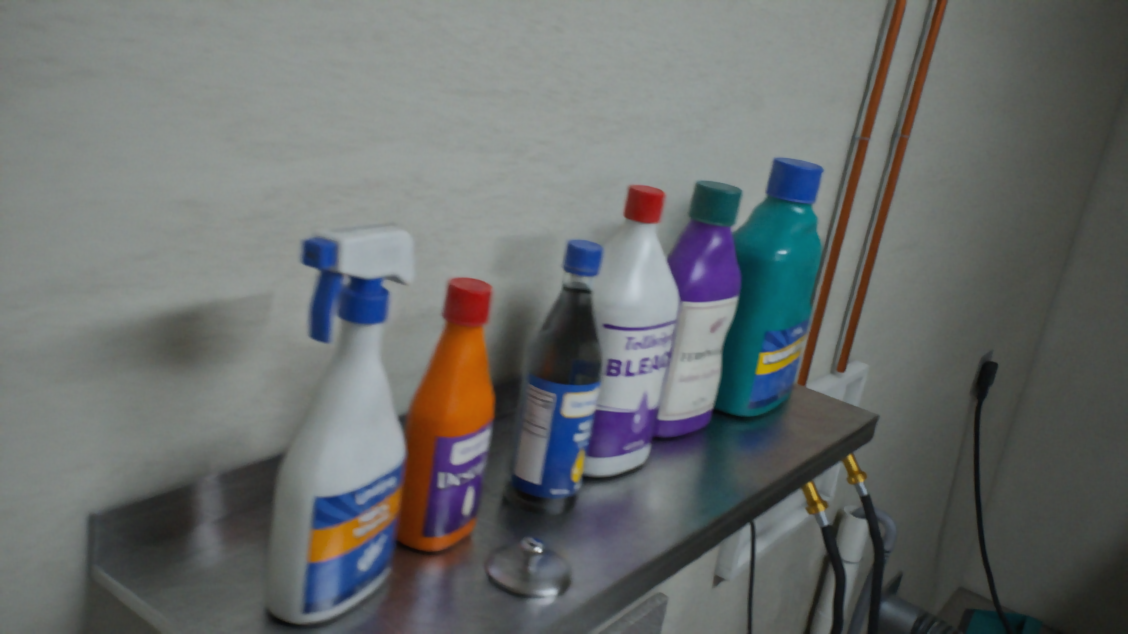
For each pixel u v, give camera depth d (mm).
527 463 890
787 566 2086
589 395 877
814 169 1158
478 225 966
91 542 736
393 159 852
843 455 1216
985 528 3780
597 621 816
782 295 1153
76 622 748
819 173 1166
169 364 740
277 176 763
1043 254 3162
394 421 728
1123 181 3362
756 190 1425
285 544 688
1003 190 2523
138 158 671
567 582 802
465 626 737
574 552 855
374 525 724
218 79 699
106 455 722
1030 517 3684
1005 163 2455
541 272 1073
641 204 939
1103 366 3476
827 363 1895
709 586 1764
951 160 2107
